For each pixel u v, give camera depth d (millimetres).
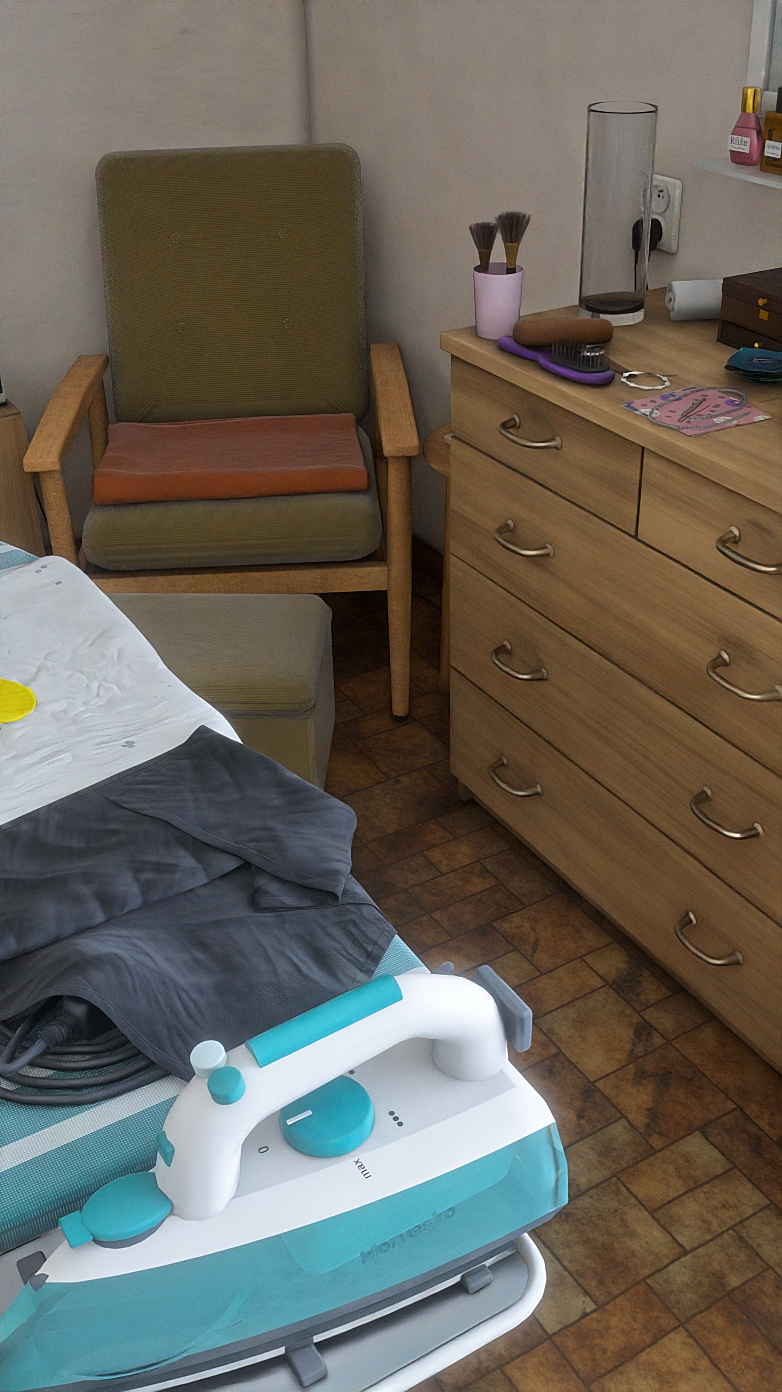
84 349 3068
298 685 2097
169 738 1015
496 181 2556
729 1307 1589
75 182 2888
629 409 1718
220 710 2111
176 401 2875
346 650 2909
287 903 850
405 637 2598
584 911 2192
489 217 2609
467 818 2406
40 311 2976
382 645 2924
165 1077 739
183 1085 734
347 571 2544
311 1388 603
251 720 2123
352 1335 625
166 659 2153
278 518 2468
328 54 2938
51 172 2852
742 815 1738
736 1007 1870
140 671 1097
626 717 1899
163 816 915
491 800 2313
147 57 2846
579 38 2241
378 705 2723
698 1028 1970
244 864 882
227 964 802
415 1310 636
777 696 1603
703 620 1694
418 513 3193
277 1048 576
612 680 1902
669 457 1642
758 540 1566
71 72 2781
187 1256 579
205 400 2877
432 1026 611
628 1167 1765
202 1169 571
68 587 1219
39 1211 673
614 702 1913
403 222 2879
